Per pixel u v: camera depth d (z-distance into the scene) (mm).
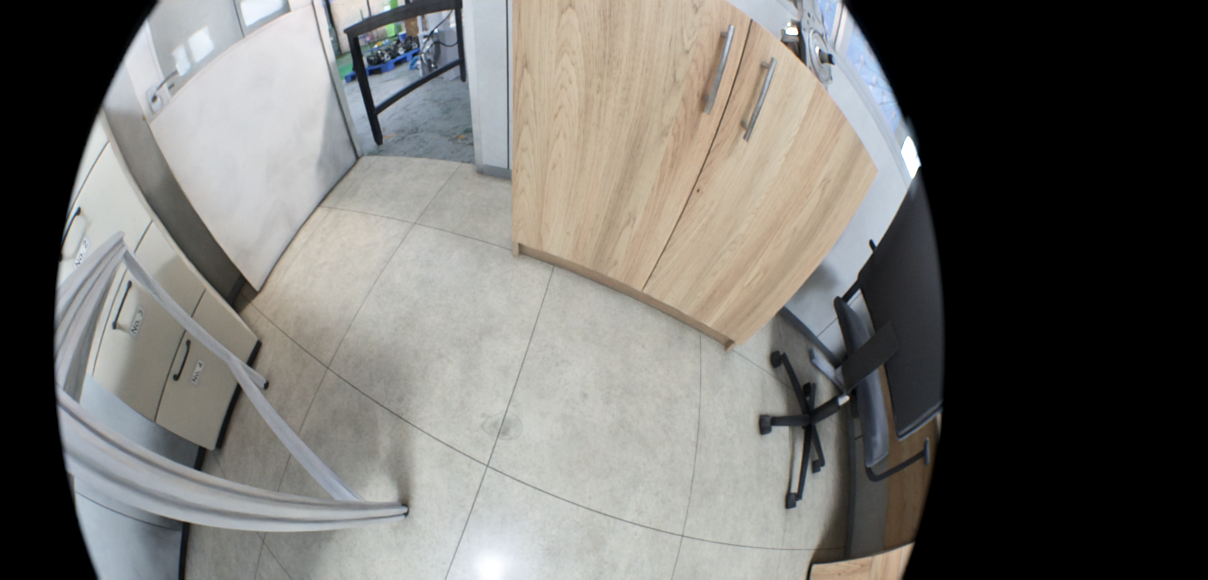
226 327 579
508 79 729
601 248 684
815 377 635
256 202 749
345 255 945
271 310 857
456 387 711
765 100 185
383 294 849
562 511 574
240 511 132
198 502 86
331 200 1141
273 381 724
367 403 695
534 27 317
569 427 658
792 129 174
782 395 631
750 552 434
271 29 370
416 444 649
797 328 753
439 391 707
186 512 72
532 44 347
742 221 393
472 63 711
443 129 1377
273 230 899
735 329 613
